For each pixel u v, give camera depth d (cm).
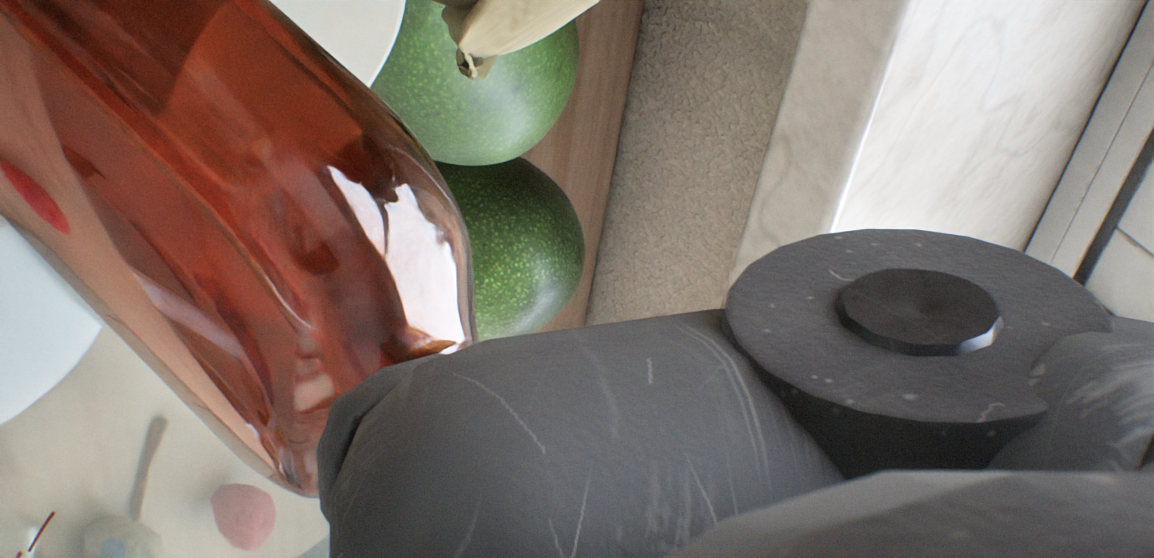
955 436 8.4
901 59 51.8
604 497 8.3
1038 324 9.1
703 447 8.5
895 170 58.0
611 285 89.0
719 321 9.3
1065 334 9.0
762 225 59.4
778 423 8.6
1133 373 8.5
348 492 8.7
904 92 53.8
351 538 8.6
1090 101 70.0
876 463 8.5
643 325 9.3
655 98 78.2
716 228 80.1
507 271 63.3
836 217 56.9
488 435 8.4
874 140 54.6
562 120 75.5
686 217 81.3
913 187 60.6
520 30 30.8
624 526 8.3
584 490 8.3
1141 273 75.4
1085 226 74.6
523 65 55.4
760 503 8.5
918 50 52.3
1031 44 59.8
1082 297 9.3
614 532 8.3
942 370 8.7
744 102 73.9
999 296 9.3
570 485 8.3
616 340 9.1
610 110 78.1
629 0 72.9
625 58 76.0
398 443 8.6
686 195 80.4
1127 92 69.2
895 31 50.4
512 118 56.3
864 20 50.8
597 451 8.4
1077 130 71.4
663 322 9.3
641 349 8.9
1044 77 63.3
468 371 8.9
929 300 9.2
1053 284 9.4
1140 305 76.4
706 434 8.5
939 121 58.0
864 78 52.1
